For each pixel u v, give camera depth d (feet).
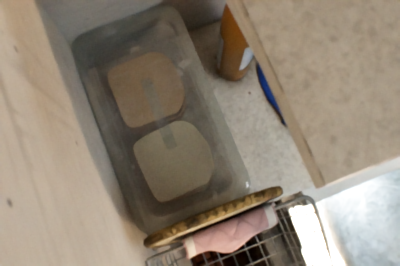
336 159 0.769
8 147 0.795
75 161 1.291
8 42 1.069
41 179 0.912
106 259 1.202
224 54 2.111
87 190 1.300
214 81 2.412
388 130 0.779
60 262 0.832
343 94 0.793
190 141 2.122
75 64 2.096
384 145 0.774
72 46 2.201
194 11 2.351
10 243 0.651
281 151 2.334
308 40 0.814
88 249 1.061
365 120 0.783
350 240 2.976
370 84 0.796
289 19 0.822
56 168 1.058
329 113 0.786
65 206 1.009
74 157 1.298
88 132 1.713
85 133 1.639
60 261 0.834
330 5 0.828
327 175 0.763
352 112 0.786
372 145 0.774
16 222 0.702
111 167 1.959
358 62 0.805
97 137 1.893
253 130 2.357
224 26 1.862
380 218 2.972
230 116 2.373
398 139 0.776
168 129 2.134
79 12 1.932
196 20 2.466
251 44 0.873
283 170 2.314
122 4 2.006
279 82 0.798
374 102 0.790
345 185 2.539
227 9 1.816
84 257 1.001
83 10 1.929
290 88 0.795
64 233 0.924
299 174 2.309
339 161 0.768
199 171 2.092
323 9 0.826
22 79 1.065
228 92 2.400
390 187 2.921
